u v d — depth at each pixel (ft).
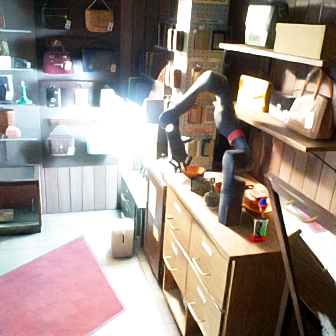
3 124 9.875
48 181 11.356
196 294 6.176
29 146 10.844
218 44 7.289
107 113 11.057
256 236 5.333
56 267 9.262
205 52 7.414
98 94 10.803
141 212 9.599
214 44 7.271
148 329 7.588
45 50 10.066
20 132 9.869
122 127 11.328
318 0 5.479
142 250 10.154
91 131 10.884
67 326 7.530
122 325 7.650
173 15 10.167
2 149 10.691
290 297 4.799
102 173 11.683
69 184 11.554
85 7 9.938
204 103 7.779
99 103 10.899
